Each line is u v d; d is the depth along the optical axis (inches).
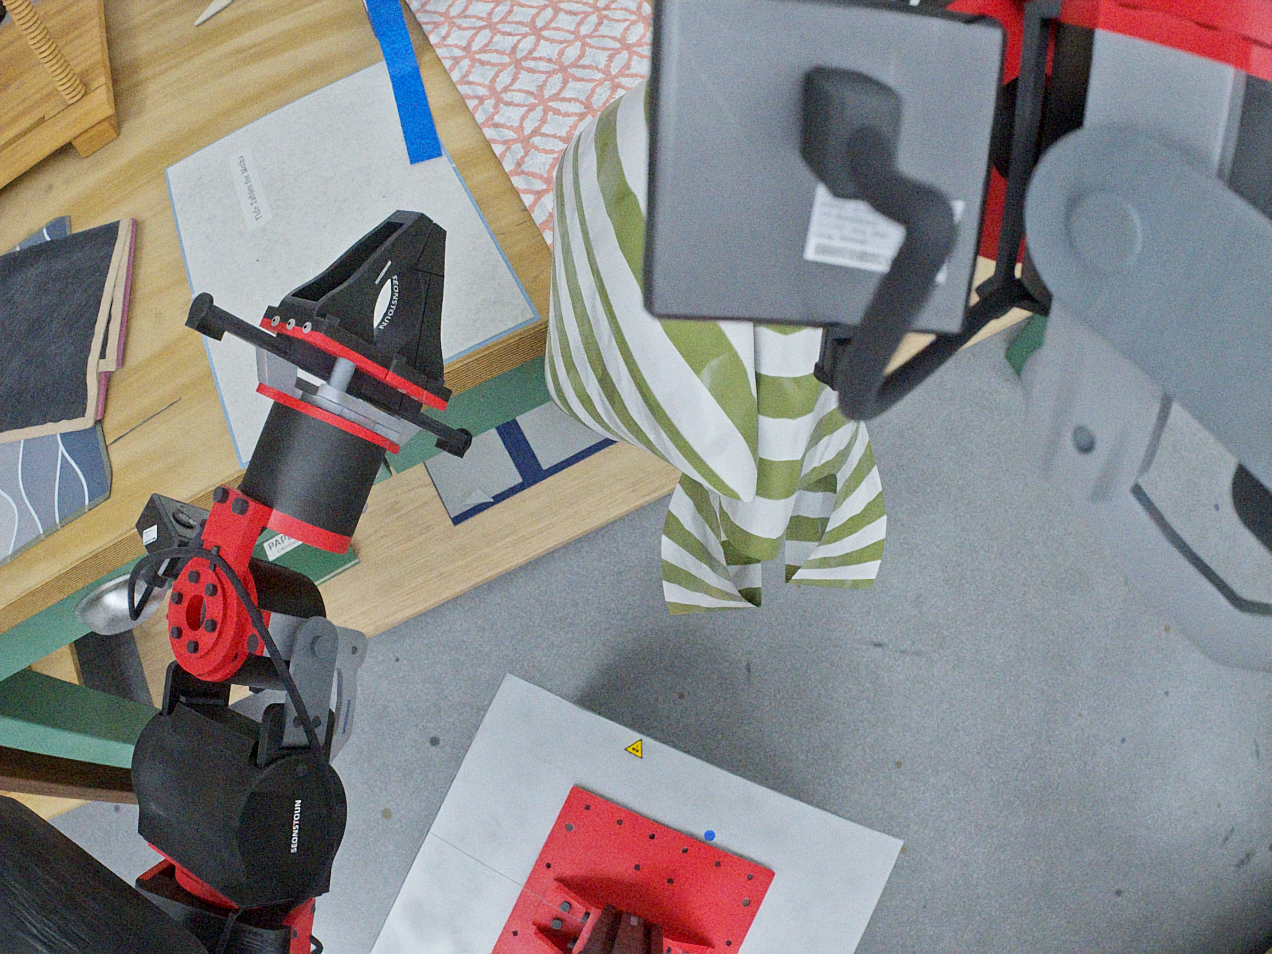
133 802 44.81
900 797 49.94
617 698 52.52
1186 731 50.44
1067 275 3.63
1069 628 53.43
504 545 49.09
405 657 53.46
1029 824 48.90
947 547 55.64
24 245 22.77
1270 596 53.61
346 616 47.64
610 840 31.96
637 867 31.92
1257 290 2.90
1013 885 47.51
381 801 50.15
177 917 12.03
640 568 55.45
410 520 49.66
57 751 32.05
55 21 24.79
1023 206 5.16
